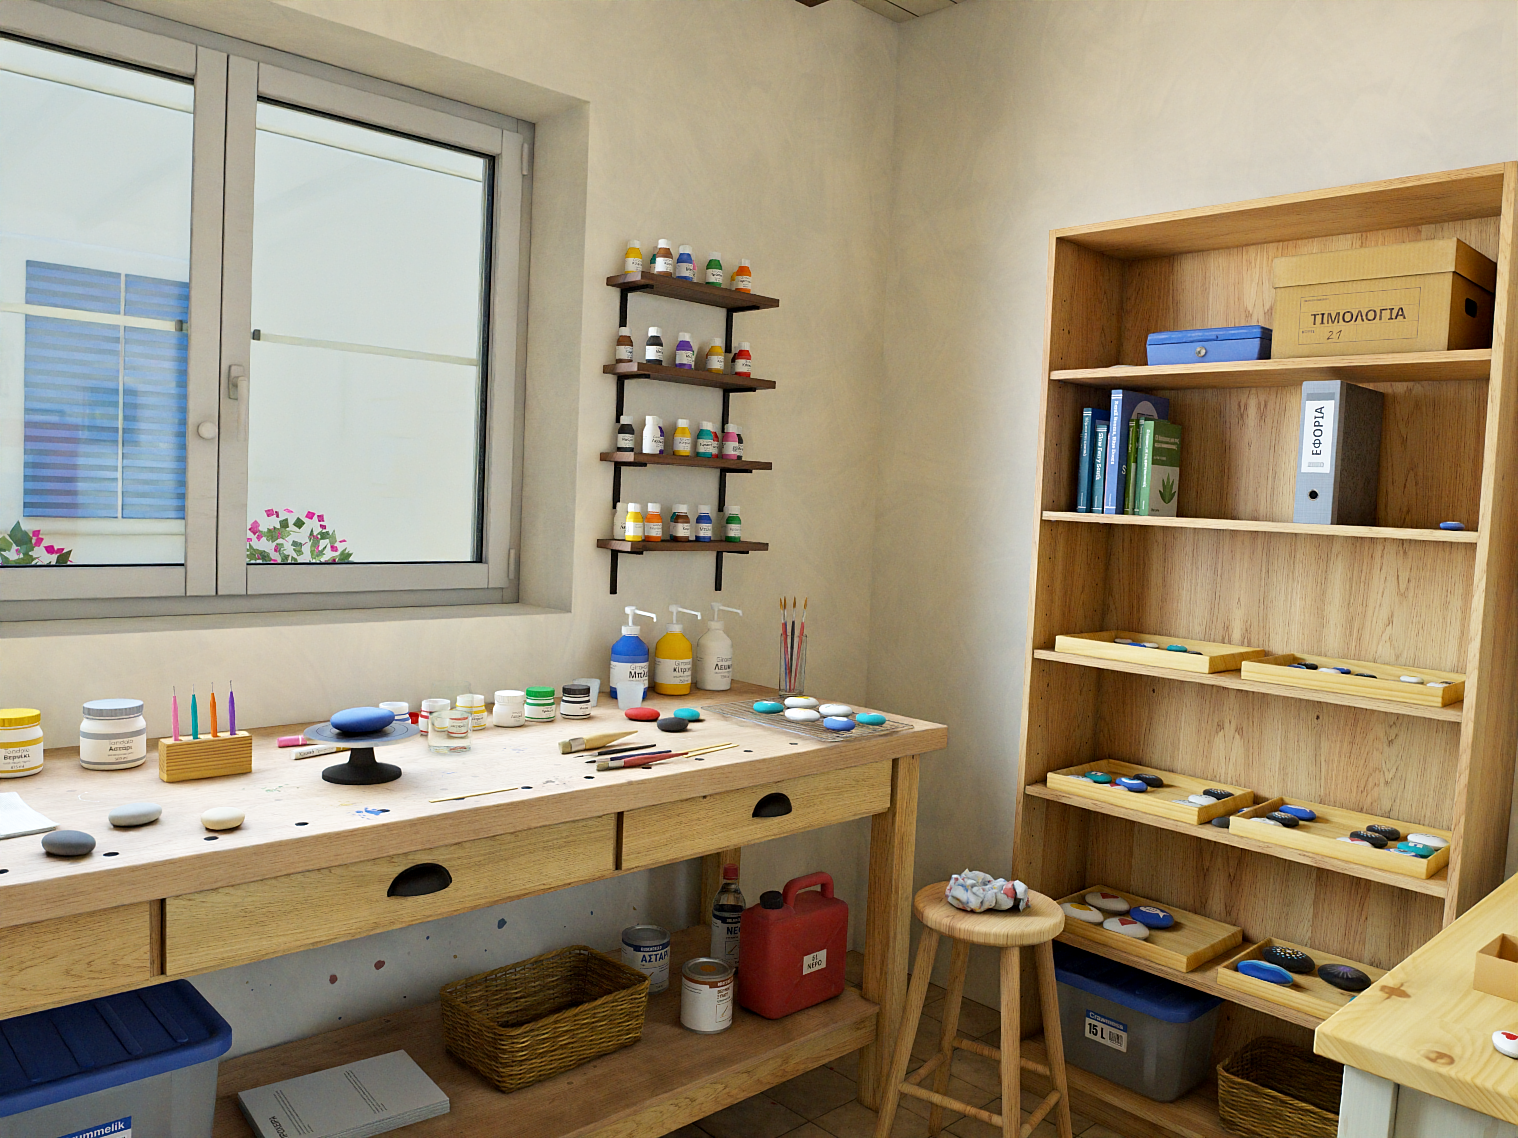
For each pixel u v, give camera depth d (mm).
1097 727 2779
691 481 2834
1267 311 2465
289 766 1868
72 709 1931
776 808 2165
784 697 2638
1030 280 2924
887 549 3283
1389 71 2293
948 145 3106
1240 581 2517
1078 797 2496
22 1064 1579
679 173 2735
